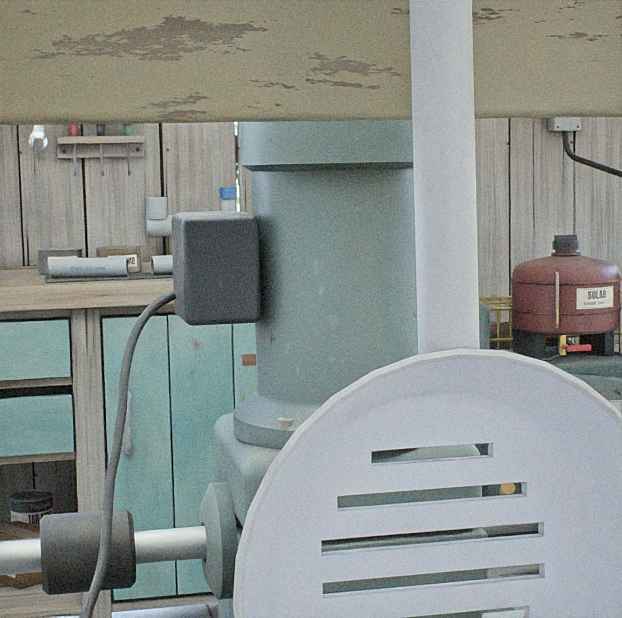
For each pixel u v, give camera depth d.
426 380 0.344
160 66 0.359
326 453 0.351
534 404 0.354
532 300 2.886
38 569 0.963
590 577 0.369
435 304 0.333
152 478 2.653
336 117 0.373
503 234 3.398
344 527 0.356
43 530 0.954
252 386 2.676
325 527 0.355
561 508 0.368
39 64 0.353
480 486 0.944
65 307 2.556
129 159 3.133
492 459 0.364
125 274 2.705
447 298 0.332
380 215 0.919
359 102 0.372
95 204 3.167
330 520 0.355
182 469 2.664
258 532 0.329
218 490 0.982
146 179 3.186
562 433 0.359
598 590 0.367
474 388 0.353
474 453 0.939
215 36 0.362
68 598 2.715
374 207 0.917
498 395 0.355
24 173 3.123
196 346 2.642
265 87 0.366
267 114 0.368
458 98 0.329
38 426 2.592
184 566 2.688
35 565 0.960
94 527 0.959
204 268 0.921
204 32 0.361
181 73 0.361
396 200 0.926
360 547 0.924
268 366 0.956
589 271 2.848
